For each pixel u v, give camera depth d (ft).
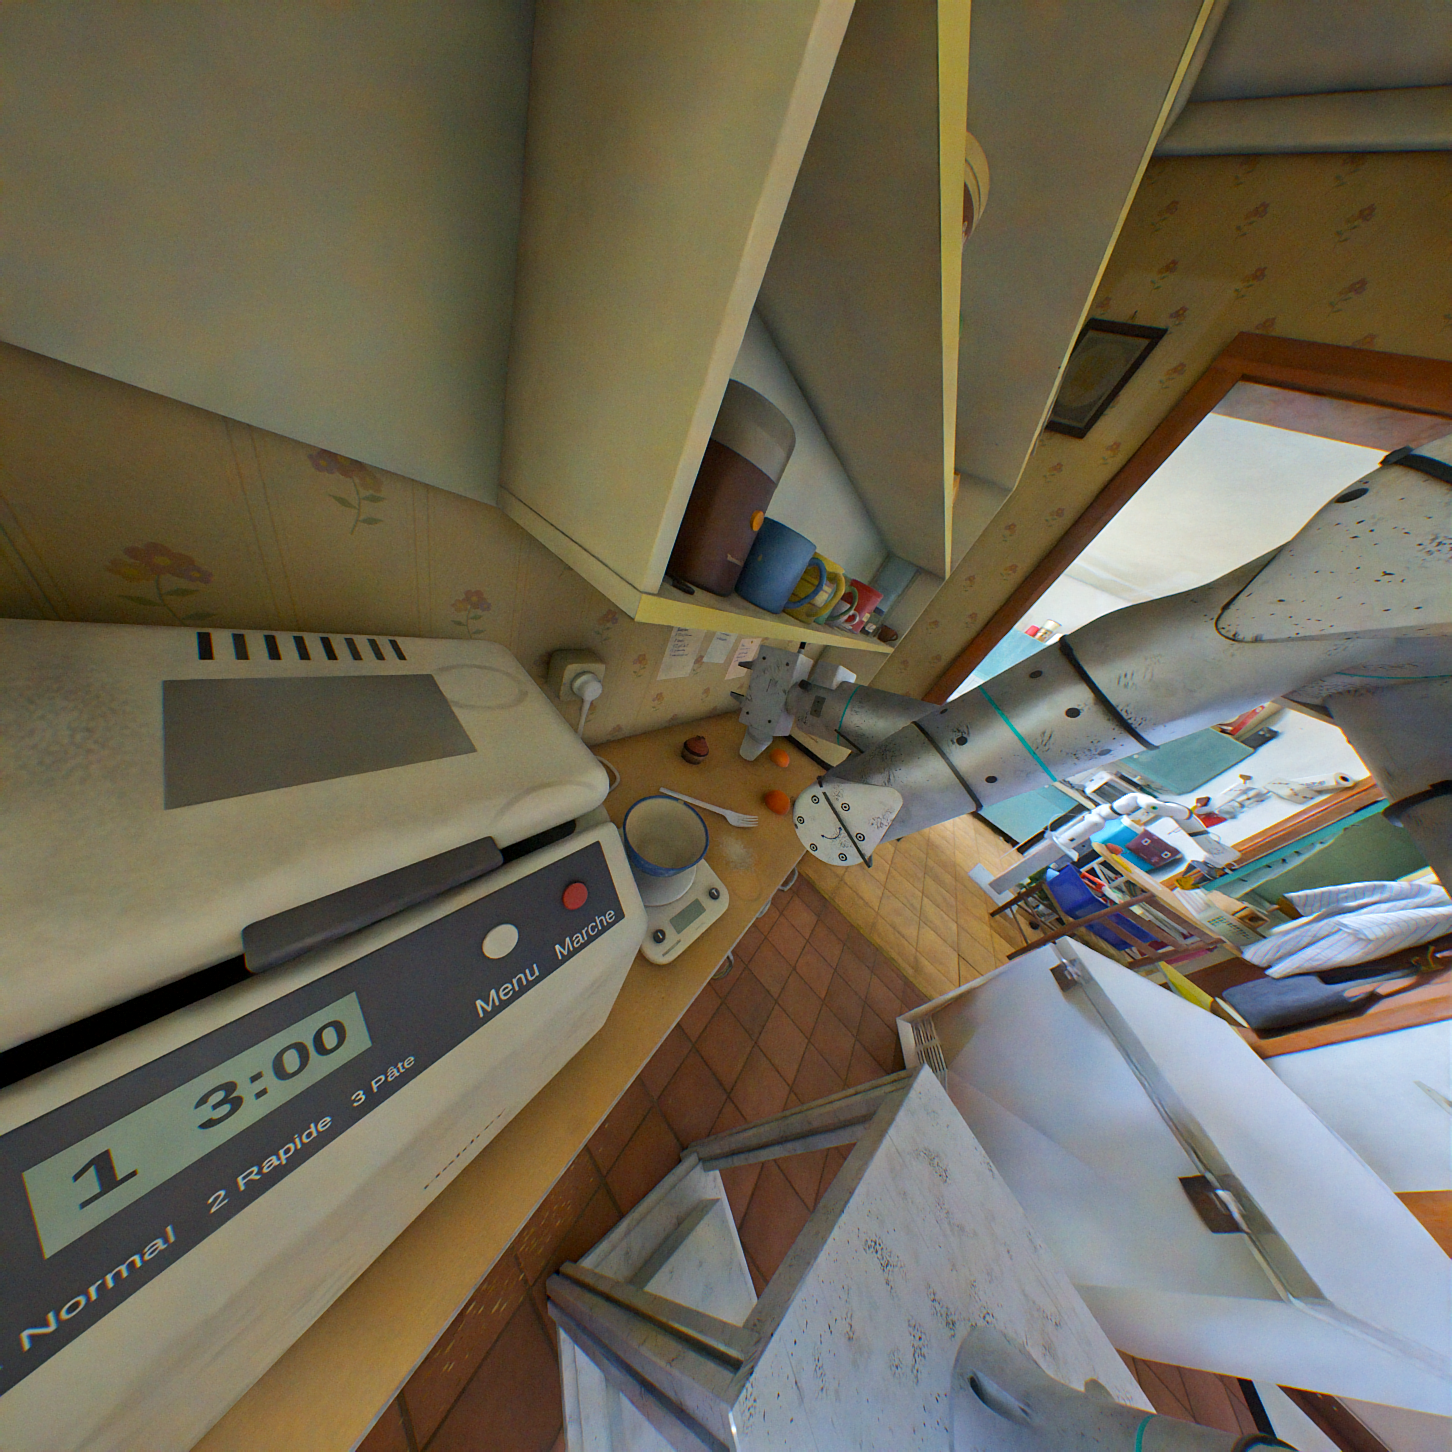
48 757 0.370
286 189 0.532
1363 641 0.519
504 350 0.815
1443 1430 2.737
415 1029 0.455
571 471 0.765
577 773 0.724
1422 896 4.848
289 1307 0.436
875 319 0.948
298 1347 0.561
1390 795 0.604
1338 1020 4.821
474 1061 0.491
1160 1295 1.880
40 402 0.515
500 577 1.164
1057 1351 0.880
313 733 0.529
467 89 0.584
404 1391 1.623
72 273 0.466
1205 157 2.374
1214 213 2.398
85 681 0.442
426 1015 0.467
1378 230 2.084
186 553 0.691
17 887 0.297
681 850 1.626
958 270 0.770
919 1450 0.682
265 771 0.458
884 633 3.896
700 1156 2.398
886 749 1.076
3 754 0.356
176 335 0.540
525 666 1.455
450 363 0.767
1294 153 2.189
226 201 0.507
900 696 1.387
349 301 0.631
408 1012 0.455
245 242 0.534
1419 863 9.391
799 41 0.377
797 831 1.224
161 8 0.415
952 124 0.542
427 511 0.924
